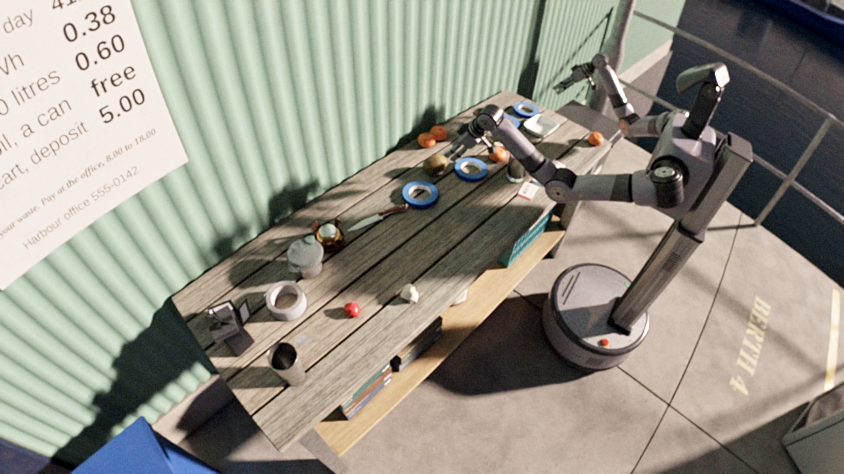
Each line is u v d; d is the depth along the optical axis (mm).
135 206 908
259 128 1079
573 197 1185
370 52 1225
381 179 1487
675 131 1064
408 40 1303
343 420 1455
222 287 1163
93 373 1029
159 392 1322
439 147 1623
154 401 1313
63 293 830
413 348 1526
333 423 1445
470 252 1280
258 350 1040
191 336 1312
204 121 926
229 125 999
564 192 1190
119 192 812
